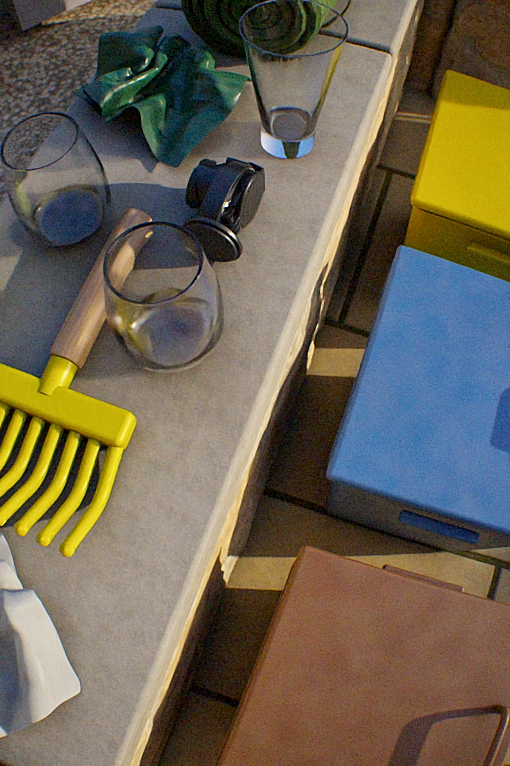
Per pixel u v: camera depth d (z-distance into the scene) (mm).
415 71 1585
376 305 1369
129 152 588
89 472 457
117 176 576
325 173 576
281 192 567
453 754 641
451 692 673
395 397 818
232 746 652
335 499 993
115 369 501
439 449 791
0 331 514
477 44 1394
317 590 726
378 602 719
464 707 664
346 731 658
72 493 448
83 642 420
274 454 1179
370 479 777
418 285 882
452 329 856
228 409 488
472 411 811
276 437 1083
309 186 570
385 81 655
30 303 524
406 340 849
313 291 922
